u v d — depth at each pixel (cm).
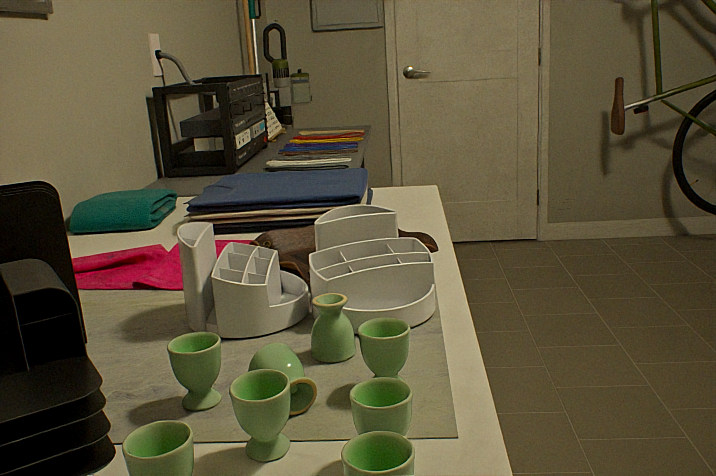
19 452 55.0
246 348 77.5
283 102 334.5
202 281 81.2
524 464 184.7
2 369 59.7
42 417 55.5
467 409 62.3
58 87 136.4
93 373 58.3
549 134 364.5
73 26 143.8
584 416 205.7
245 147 198.5
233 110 186.1
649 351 244.0
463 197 377.7
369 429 52.2
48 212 82.7
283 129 267.5
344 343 72.5
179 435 50.8
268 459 56.2
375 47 357.4
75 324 63.3
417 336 77.8
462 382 67.2
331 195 124.1
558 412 208.8
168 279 101.1
